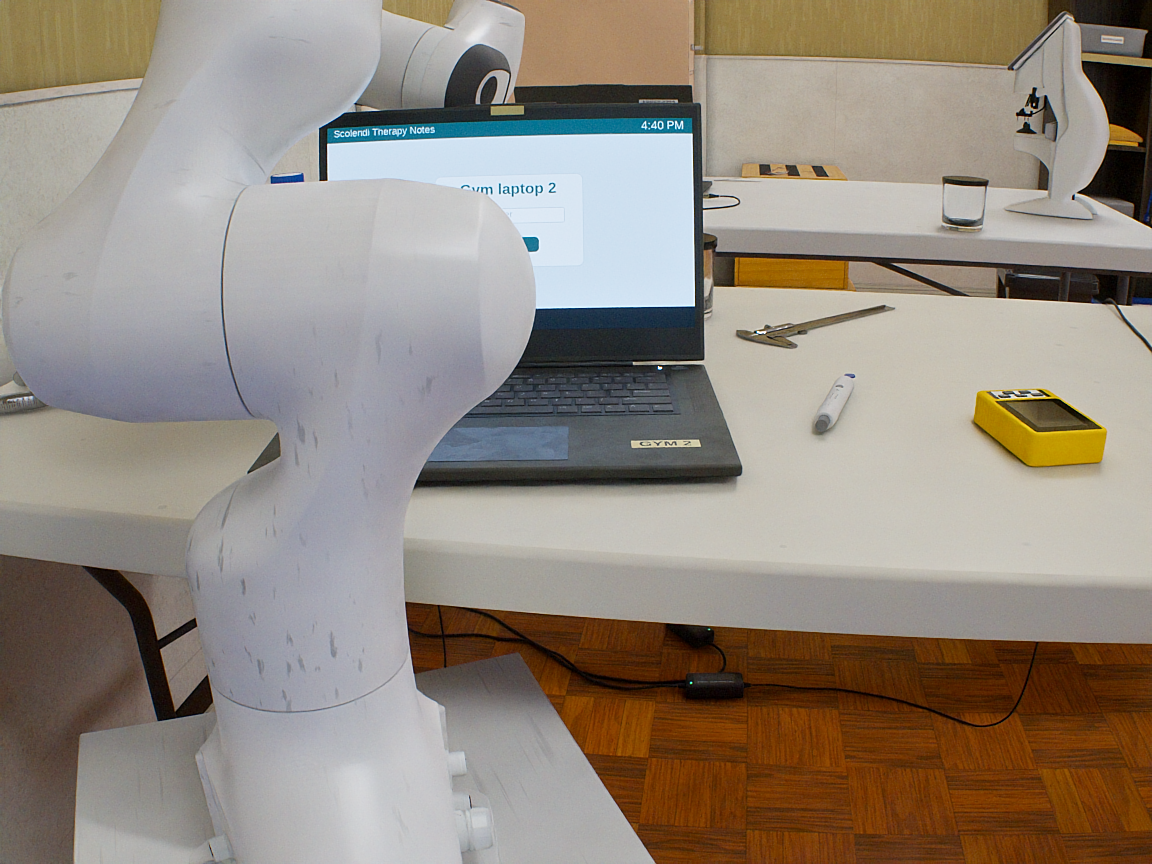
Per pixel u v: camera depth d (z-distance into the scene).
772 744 1.562
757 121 3.971
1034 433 0.725
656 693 1.704
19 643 1.053
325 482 0.440
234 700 0.489
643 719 1.636
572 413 0.814
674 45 2.951
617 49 2.979
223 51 0.418
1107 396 0.883
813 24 3.809
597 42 2.979
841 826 1.375
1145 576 0.569
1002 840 1.318
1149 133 3.468
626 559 0.620
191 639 1.463
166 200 0.417
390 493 0.467
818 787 1.459
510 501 0.697
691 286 0.926
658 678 1.746
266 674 0.475
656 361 0.937
